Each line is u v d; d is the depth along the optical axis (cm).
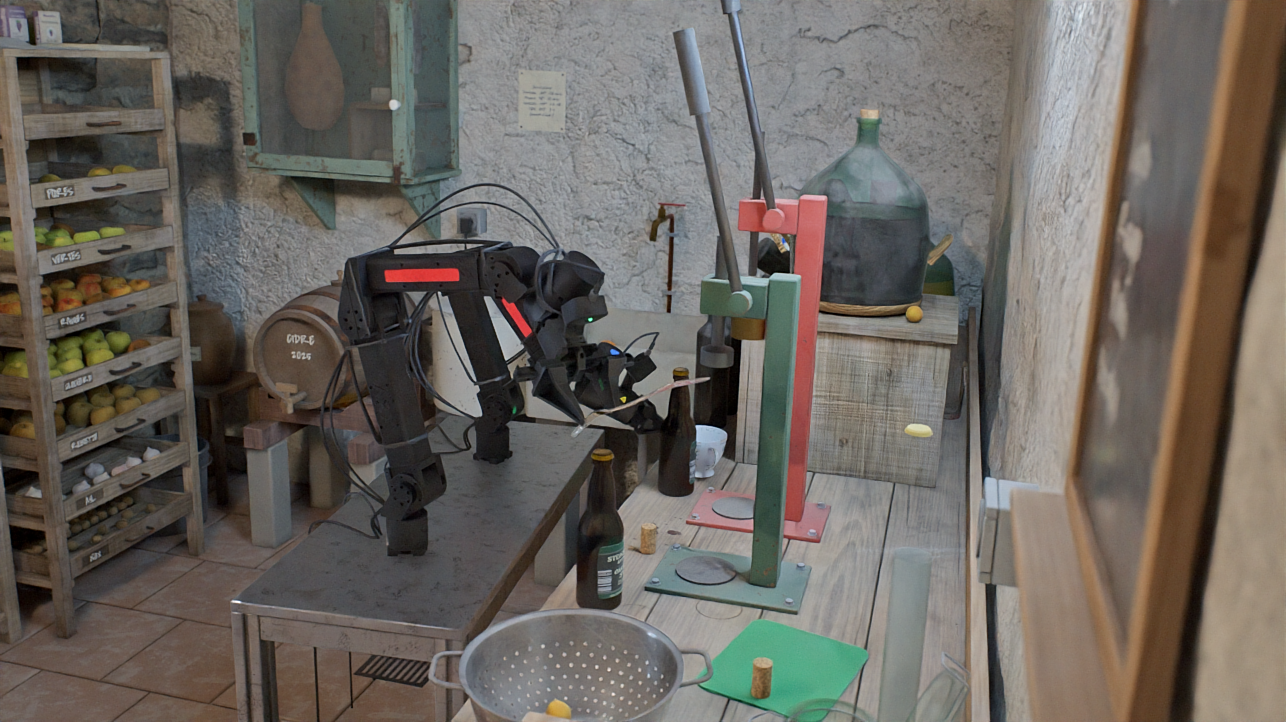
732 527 181.9
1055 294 119.8
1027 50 218.1
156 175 316.2
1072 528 68.5
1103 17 102.7
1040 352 131.1
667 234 352.0
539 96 353.7
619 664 127.6
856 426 205.1
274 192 388.4
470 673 118.4
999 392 203.7
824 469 208.7
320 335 333.4
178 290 330.1
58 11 335.0
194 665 290.7
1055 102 142.4
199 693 278.3
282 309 334.4
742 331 178.4
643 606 156.0
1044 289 130.0
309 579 155.2
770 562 160.1
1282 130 40.2
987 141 322.4
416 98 335.9
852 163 204.5
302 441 409.5
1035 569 63.2
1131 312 58.8
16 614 297.8
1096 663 53.4
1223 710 41.1
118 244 304.5
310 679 286.3
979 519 114.8
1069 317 97.4
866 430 204.8
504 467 199.7
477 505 182.6
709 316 227.3
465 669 116.4
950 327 199.9
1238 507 41.1
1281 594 35.8
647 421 192.1
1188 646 47.4
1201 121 46.5
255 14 334.1
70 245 288.1
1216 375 42.3
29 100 323.9
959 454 222.4
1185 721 47.3
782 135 338.3
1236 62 39.6
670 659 121.5
